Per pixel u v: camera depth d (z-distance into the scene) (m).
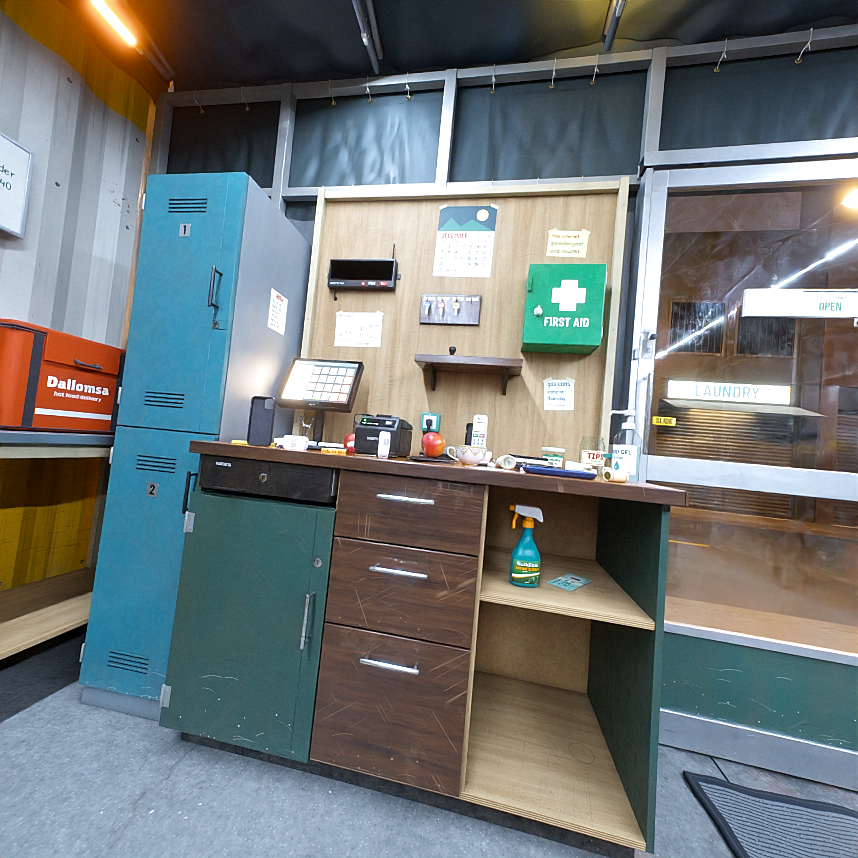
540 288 1.346
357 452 1.210
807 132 1.411
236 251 1.210
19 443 1.055
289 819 0.916
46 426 1.154
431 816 0.954
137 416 1.236
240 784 0.993
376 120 1.723
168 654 1.161
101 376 1.297
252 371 1.330
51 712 1.183
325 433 1.581
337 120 1.755
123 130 1.743
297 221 1.758
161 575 1.183
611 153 1.537
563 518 1.401
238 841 0.861
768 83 1.439
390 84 1.658
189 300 1.229
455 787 0.905
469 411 1.480
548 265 1.346
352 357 1.581
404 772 0.928
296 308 1.575
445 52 1.615
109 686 1.189
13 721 1.141
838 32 1.362
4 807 0.901
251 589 1.030
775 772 1.217
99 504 1.708
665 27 1.478
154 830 0.871
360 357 1.575
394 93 1.705
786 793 1.143
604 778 1.003
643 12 1.458
